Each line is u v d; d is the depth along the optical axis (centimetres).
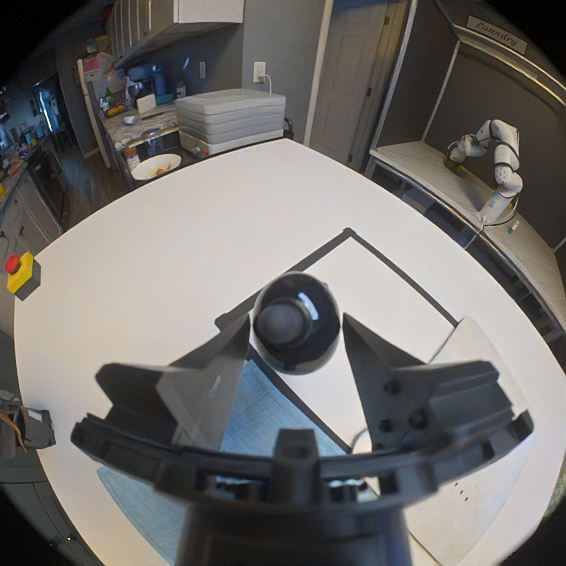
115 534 9.5
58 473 11.6
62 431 15.5
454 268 38.8
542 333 136.5
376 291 33.2
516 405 20.3
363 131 174.0
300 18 55.4
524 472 14.2
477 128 99.9
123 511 12.2
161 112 79.3
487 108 82.3
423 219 47.1
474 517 11.0
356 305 31.4
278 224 39.4
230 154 55.4
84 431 5.1
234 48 61.8
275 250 35.8
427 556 10.0
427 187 91.0
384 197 49.8
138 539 10.3
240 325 10.8
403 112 94.6
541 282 63.0
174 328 26.8
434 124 126.4
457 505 13.0
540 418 19.8
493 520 9.9
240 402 22.7
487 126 61.9
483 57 53.6
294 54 74.6
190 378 6.3
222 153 59.6
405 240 41.2
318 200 45.1
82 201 178.1
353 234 40.0
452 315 32.1
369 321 30.2
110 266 31.0
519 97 54.3
